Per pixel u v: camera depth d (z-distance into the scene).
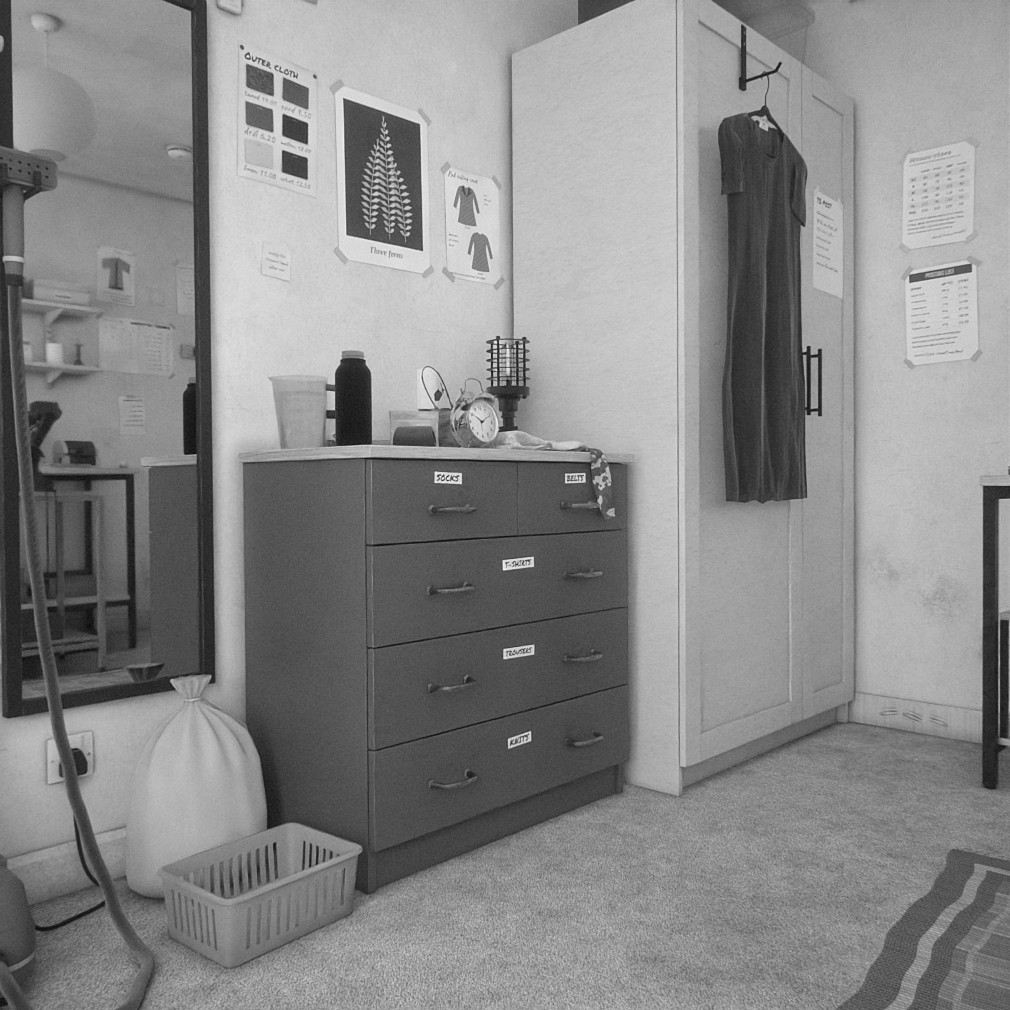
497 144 2.688
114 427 1.878
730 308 2.353
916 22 2.926
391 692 1.815
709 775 2.521
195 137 1.995
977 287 2.818
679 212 2.330
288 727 1.980
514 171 2.706
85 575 1.838
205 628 2.013
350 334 2.317
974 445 2.831
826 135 2.912
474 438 2.085
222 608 2.070
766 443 2.509
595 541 2.273
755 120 2.592
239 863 1.843
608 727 2.315
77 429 1.825
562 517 2.183
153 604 1.939
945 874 1.870
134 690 1.901
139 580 1.917
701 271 2.397
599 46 2.488
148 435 1.929
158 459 1.945
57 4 1.793
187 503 1.992
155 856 1.761
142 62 1.914
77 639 1.828
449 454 1.905
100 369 1.857
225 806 1.828
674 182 2.336
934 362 2.904
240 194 2.095
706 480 2.421
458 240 2.577
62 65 1.800
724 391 2.336
